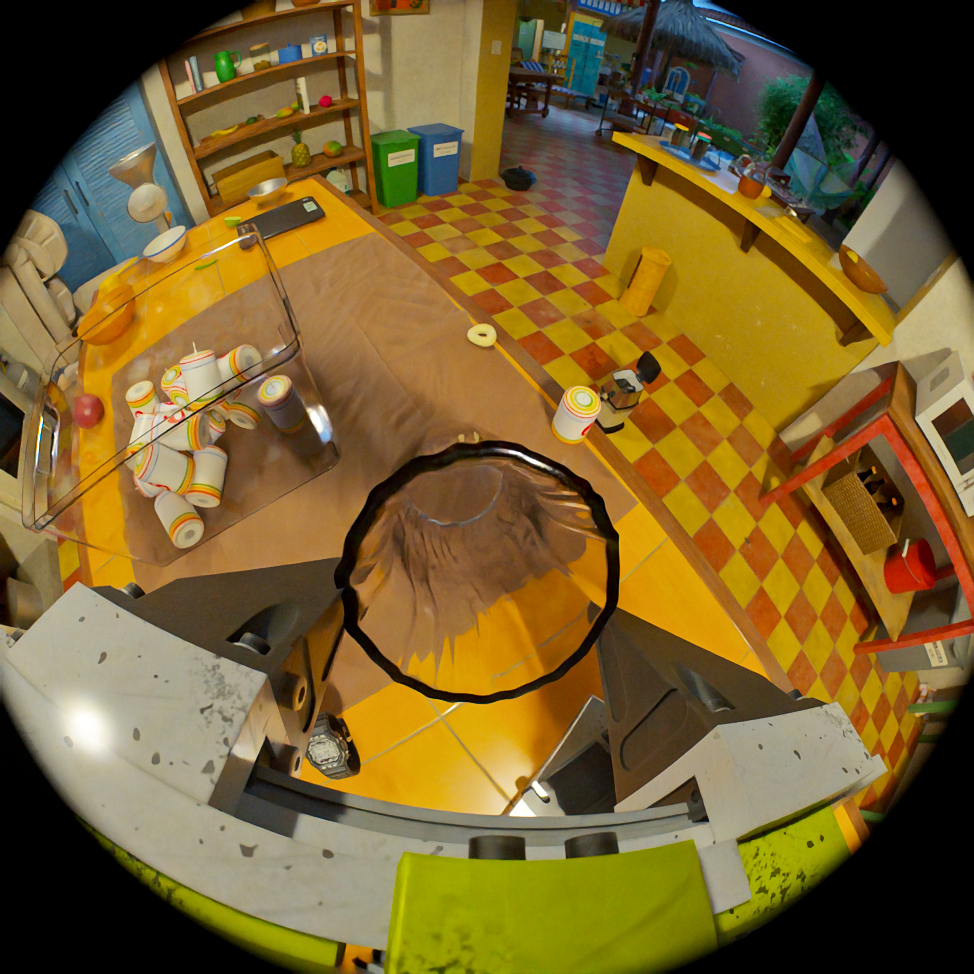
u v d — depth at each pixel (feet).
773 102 10.806
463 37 4.800
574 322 6.029
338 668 1.176
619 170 10.131
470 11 4.058
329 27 3.400
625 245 6.125
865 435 2.858
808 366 4.330
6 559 2.824
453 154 6.991
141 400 1.269
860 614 4.103
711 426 5.350
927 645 2.695
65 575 3.493
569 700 1.184
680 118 10.401
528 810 0.974
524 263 6.690
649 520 1.493
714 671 0.229
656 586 1.377
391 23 3.866
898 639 2.990
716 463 5.064
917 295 2.422
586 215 7.959
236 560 1.297
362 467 1.504
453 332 1.846
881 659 3.647
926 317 2.223
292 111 4.322
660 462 4.987
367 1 3.155
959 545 1.928
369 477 1.488
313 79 4.349
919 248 2.812
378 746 1.073
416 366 1.739
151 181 1.701
